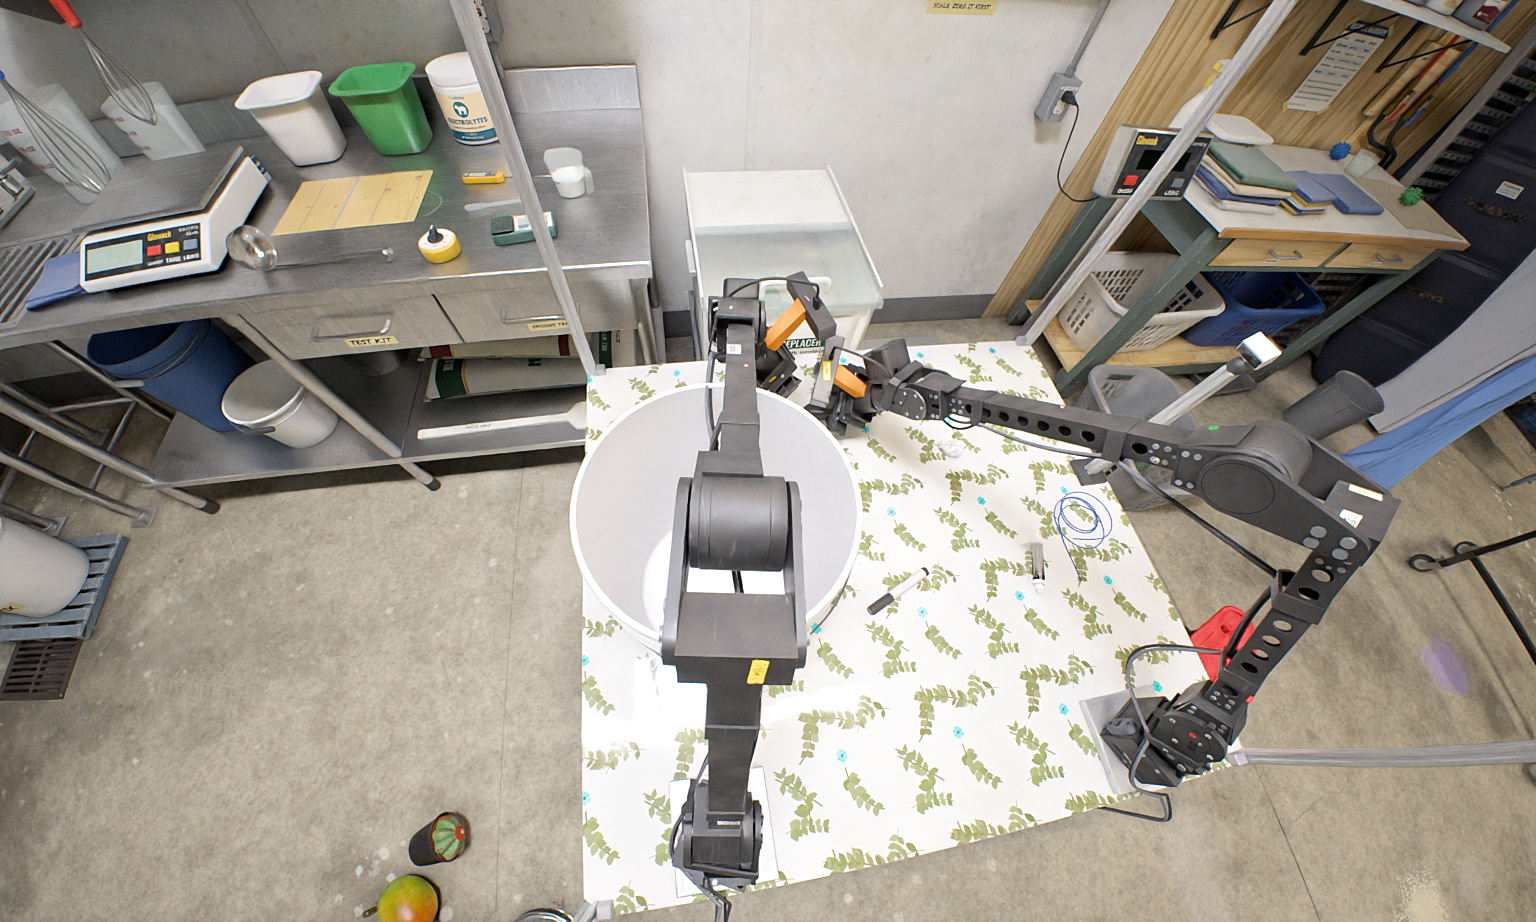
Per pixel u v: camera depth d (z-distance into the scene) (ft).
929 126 4.508
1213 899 3.729
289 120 3.055
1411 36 3.904
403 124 3.257
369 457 4.562
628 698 2.248
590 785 2.061
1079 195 5.427
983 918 3.658
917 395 2.234
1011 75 4.159
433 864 3.481
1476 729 4.452
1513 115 4.194
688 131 4.257
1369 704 4.597
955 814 2.078
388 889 3.293
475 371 4.688
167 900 3.273
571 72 3.640
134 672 4.095
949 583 2.621
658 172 4.555
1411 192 4.493
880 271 6.098
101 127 3.178
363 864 3.581
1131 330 5.249
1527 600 5.297
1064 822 4.024
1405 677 4.752
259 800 3.720
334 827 3.687
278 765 3.866
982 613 2.547
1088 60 4.093
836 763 2.161
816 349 3.970
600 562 1.659
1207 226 4.310
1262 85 4.391
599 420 3.022
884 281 6.262
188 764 3.785
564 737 4.170
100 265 2.523
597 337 4.977
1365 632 5.010
